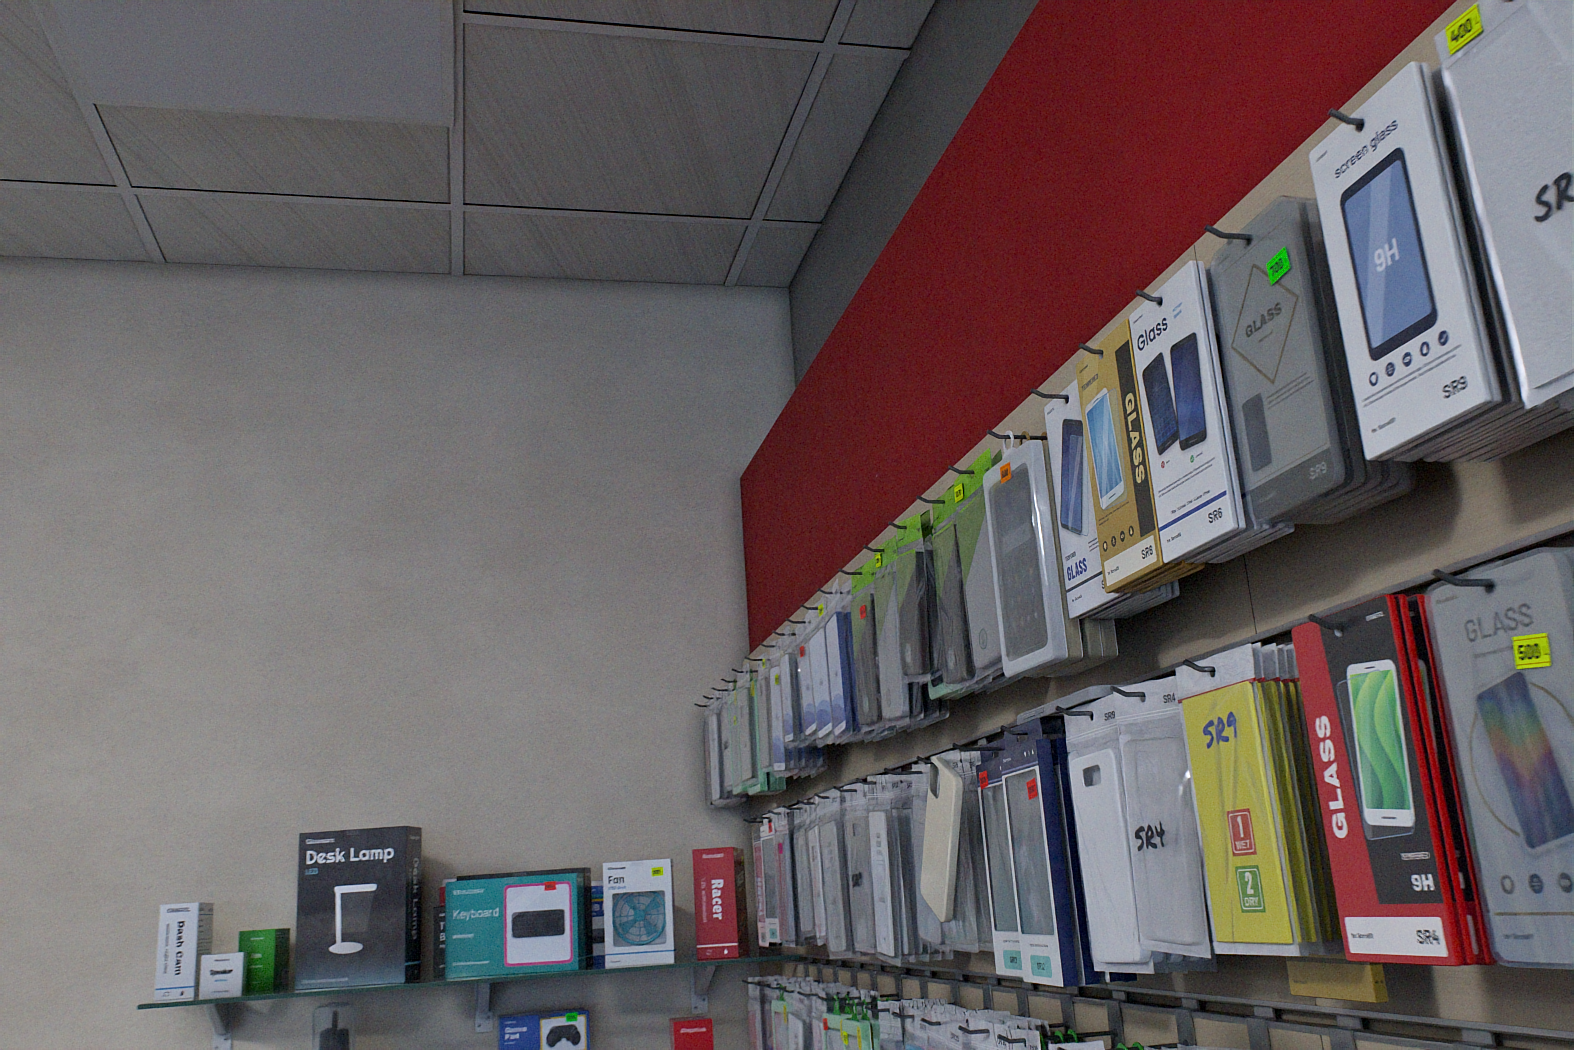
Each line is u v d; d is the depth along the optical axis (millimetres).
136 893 2466
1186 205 1127
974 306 1595
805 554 2383
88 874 2458
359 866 2293
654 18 2133
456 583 2751
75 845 2466
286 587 2675
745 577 2891
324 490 2745
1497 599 649
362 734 2630
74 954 2417
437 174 2538
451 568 2758
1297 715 839
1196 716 891
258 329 2807
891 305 1905
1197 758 889
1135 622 1171
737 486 2945
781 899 2040
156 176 2483
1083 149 1315
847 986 1909
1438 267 671
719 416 2981
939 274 1712
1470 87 648
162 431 2706
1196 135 1112
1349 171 738
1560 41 598
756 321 3066
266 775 2571
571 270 2953
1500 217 629
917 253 1796
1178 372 914
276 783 2571
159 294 2781
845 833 1757
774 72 2293
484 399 2873
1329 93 941
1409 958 690
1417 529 825
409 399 2837
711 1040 2406
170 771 2536
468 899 2345
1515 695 637
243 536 2684
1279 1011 988
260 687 2612
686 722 2777
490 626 2743
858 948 1696
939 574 1396
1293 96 982
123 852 2480
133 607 2602
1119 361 996
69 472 2645
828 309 2766
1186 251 1089
